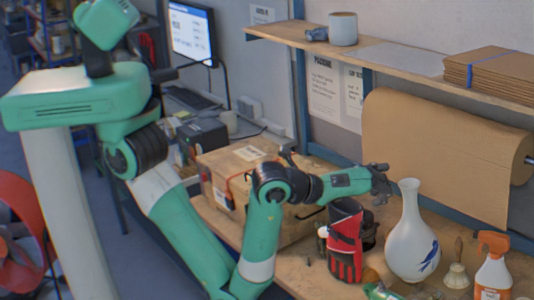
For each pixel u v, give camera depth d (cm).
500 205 135.6
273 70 222.9
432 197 150.5
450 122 142.5
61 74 93.9
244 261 102.2
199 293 249.2
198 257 104.9
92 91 87.5
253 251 100.4
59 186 93.3
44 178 90.8
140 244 280.7
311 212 162.9
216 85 262.3
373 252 160.7
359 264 139.8
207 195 177.6
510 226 167.6
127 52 330.8
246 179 161.5
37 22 365.1
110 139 94.2
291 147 226.8
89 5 87.2
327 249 145.0
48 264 210.9
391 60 148.3
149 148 100.8
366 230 159.2
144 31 322.7
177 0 251.5
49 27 355.3
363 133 161.9
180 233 103.5
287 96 221.1
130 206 281.0
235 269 105.4
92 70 91.8
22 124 82.4
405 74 137.5
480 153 135.3
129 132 97.4
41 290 224.4
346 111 199.4
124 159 96.6
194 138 196.5
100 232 285.2
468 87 127.6
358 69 188.5
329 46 160.6
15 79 485.5
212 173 168.9
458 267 147.3
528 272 155.6
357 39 164.5
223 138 207.9
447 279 148.4
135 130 99.8
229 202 162.4
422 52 158.4
